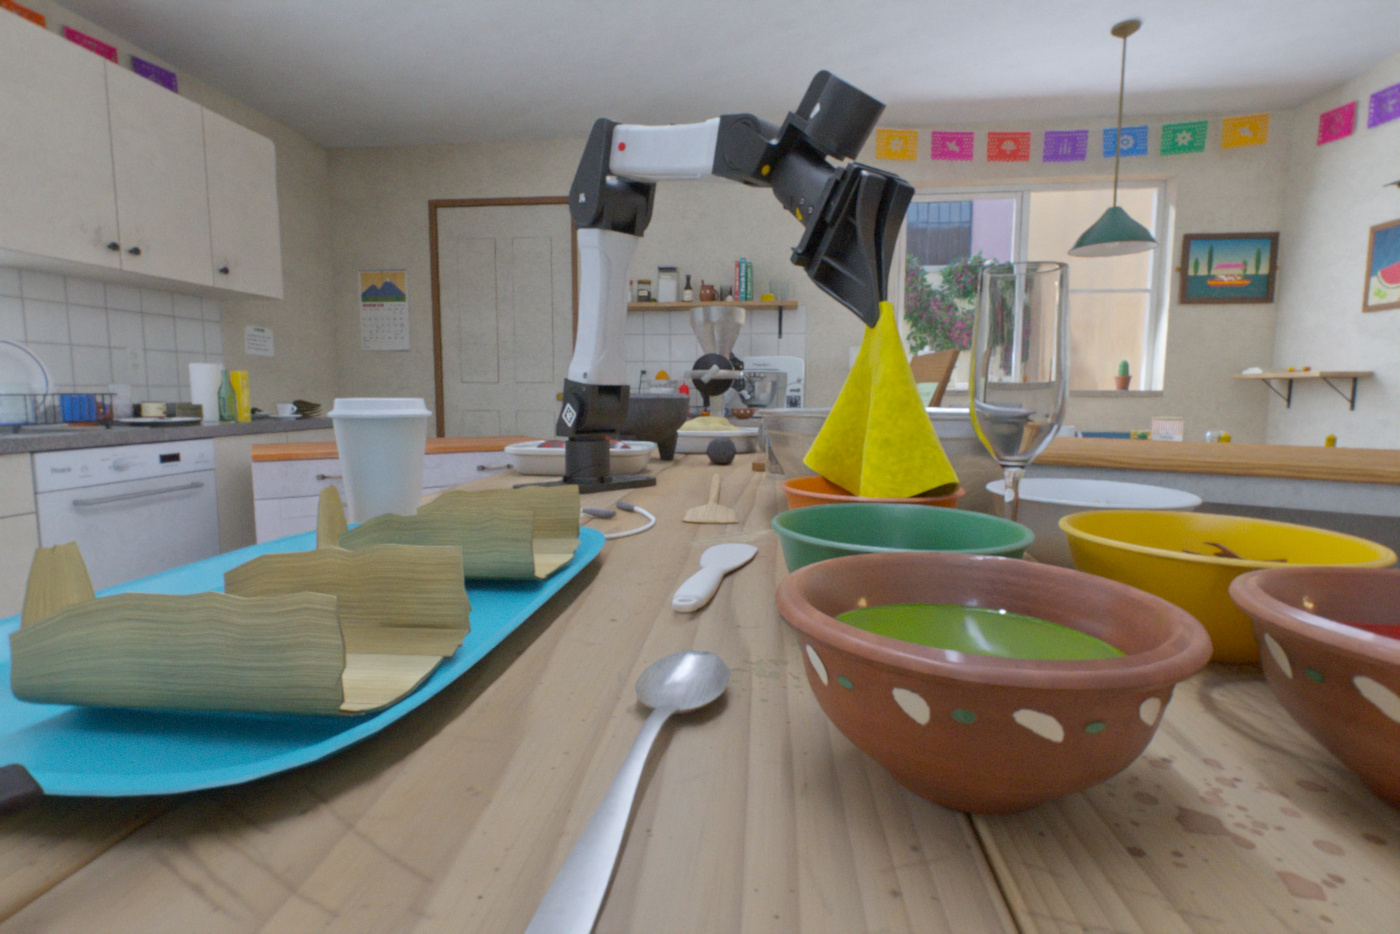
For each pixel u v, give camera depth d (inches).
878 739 8.29
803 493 20.35
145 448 86.07
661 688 12.26
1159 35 104.98
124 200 94.20
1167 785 9.54
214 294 118.01
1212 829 8.59
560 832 8.49
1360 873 7.81
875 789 9.43
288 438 111.53
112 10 99.03
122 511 83.31
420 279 155.78
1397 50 109.33
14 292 92.41
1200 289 136.83
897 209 22.68
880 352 21.56
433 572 13.90
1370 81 115.21
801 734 10.93
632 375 152.23
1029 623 10.94
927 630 10.61
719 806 9.03
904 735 7.96
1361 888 7.57
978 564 11.74
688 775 9.75
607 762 10.09
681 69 116.63
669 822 8.69
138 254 95.22
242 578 14.40
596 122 32.31
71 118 87.04
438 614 13.97
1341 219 120.76
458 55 112.01
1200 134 131.09
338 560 14.19
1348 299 119.01
